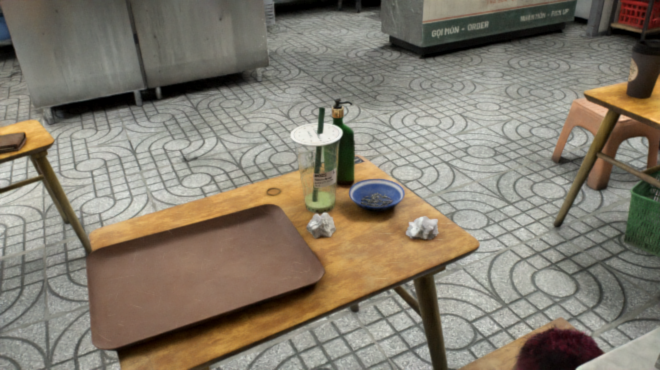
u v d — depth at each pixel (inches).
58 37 102.27
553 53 141.84
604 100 58.48
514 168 85.59
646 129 76.41
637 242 65.69
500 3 142.42
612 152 76.46
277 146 95.96
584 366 20.18
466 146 93.31
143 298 32.10
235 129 103.48
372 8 201.53
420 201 41.09
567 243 67.45
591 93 60.51
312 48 153.79
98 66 108.11
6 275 65.51
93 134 103.91
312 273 33.57
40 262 67.69
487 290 60.25
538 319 55.92
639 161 86.24
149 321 30.35
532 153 90.07
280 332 29.67
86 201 81.00
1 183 87.17
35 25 99.50
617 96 59.44
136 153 95.49
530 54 141.60
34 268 66.61
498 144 93.59
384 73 131.02
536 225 71.24
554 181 81.45
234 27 118.21
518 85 120.29
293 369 51.28
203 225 38.20
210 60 119.02
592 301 57.97
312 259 34.22
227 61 120.98
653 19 146.16
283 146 95.87
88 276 33.07
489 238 69.04
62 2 99.93
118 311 31.15
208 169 88.97
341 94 118.79
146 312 31.01
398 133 99.15
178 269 34.49
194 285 33.03
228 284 33.01
